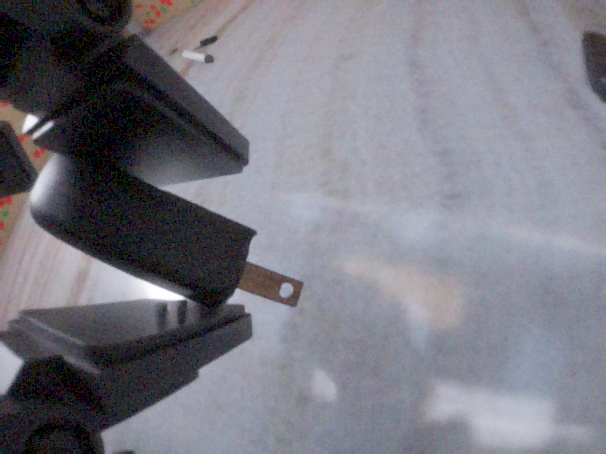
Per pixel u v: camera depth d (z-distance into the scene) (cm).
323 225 11.4
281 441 8.0
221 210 14.2
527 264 7.4
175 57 33.7
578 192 7.3
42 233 28.9
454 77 12.1
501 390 6.1
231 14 33.8
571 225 7.0
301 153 13.7
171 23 56.8
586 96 8.2
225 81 21.5
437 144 10.9
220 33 30.3
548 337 6.1
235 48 24.8
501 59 11.4
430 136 11.2
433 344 7.7
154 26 66.6
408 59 14.0
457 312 7.9
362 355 8.5
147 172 5.6
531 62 10.5
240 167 5.8
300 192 12.6
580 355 5.2
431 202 9.9
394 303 8.9
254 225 12.9
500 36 12.1
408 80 13.2
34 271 25.2
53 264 22.4
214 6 43.6
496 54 11.7
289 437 8.0
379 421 7.2
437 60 13.1
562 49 9.8
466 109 11.0
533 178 8.4
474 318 7.5
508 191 8.7
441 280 8.5
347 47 16.9
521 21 12.0
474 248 8.5
